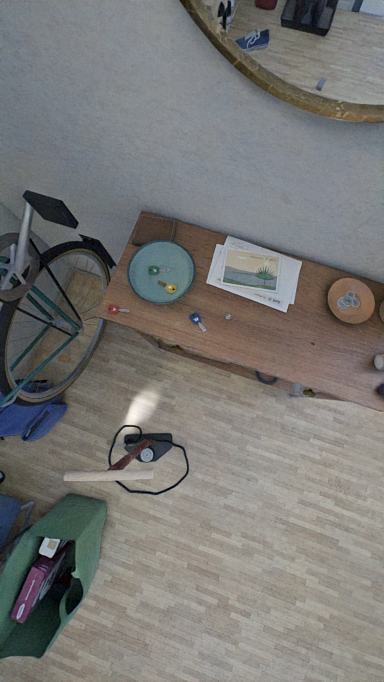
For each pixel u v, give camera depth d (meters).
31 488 1.349
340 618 1.232
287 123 0.411
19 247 0.686
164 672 1.188
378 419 1.425
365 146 0.405
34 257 0.772
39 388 1.253
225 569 1.273
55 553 1.123
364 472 1.367
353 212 0.531
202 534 1.305
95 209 0.854
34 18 0.389
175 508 1.330
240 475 1.364
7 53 0.453
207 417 1.427
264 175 0.518
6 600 1.013
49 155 0.671
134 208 0.777
